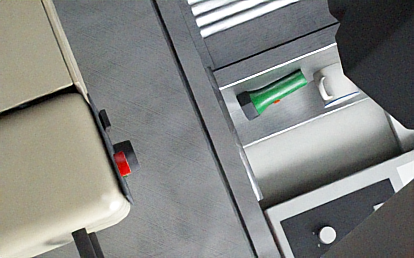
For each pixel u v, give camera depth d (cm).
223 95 224.0
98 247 122.0
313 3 219.2
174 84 152.7
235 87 219.6
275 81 229.9
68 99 109.2
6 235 106.8
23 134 108.1
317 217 246.4
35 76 108.9
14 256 111.7
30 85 108.8
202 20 218.9
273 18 218.6
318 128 258.2
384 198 247.3
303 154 257.2
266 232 150.2
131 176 150.7
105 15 153.9
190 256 149.3
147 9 154.2
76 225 108.3
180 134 151.7
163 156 151.2
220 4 219.8
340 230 246.0
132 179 150.7
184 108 152.2
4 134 108.1
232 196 153.5
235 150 151.7
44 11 109.9
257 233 150.2
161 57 153.2
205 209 150.3
